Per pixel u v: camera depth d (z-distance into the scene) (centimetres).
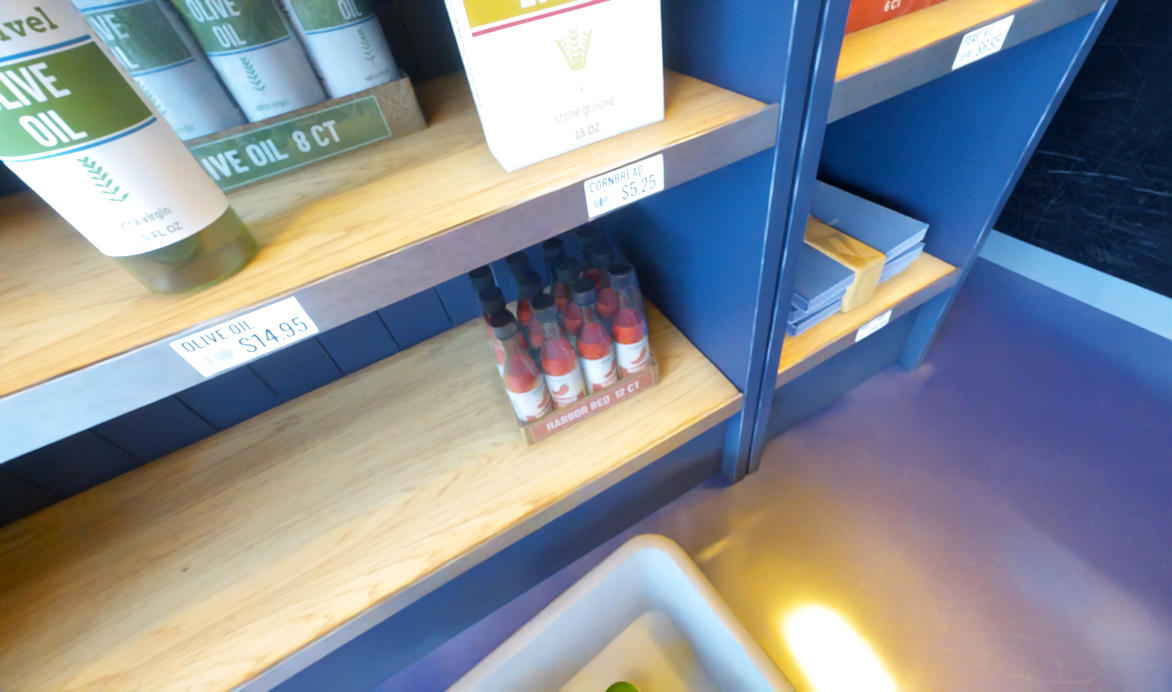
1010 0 45.5
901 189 74.0
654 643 62.0
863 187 79.9
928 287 68.7
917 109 67.1
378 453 61.5
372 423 65.3
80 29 22.1
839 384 81.5
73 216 24.2
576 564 70.9
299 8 35.3
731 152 36.0
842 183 83.4
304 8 35.3
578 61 31.6
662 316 72.4
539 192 30.6
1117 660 55.9
